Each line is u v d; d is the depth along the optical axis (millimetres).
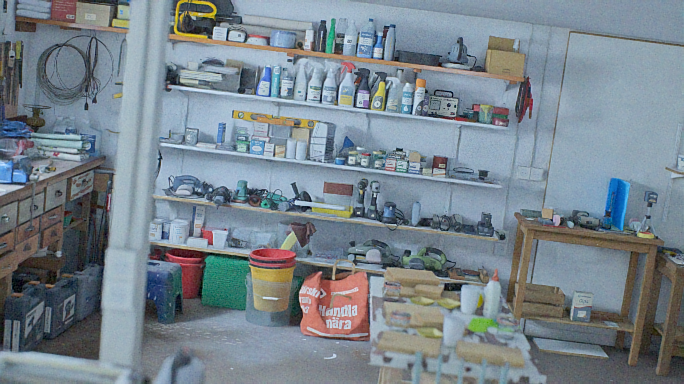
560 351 6269
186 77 6271
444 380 3979
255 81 6288
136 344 2833
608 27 5653
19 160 5064
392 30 6144
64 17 6211
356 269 6351
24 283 5580
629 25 5188
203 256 6598
